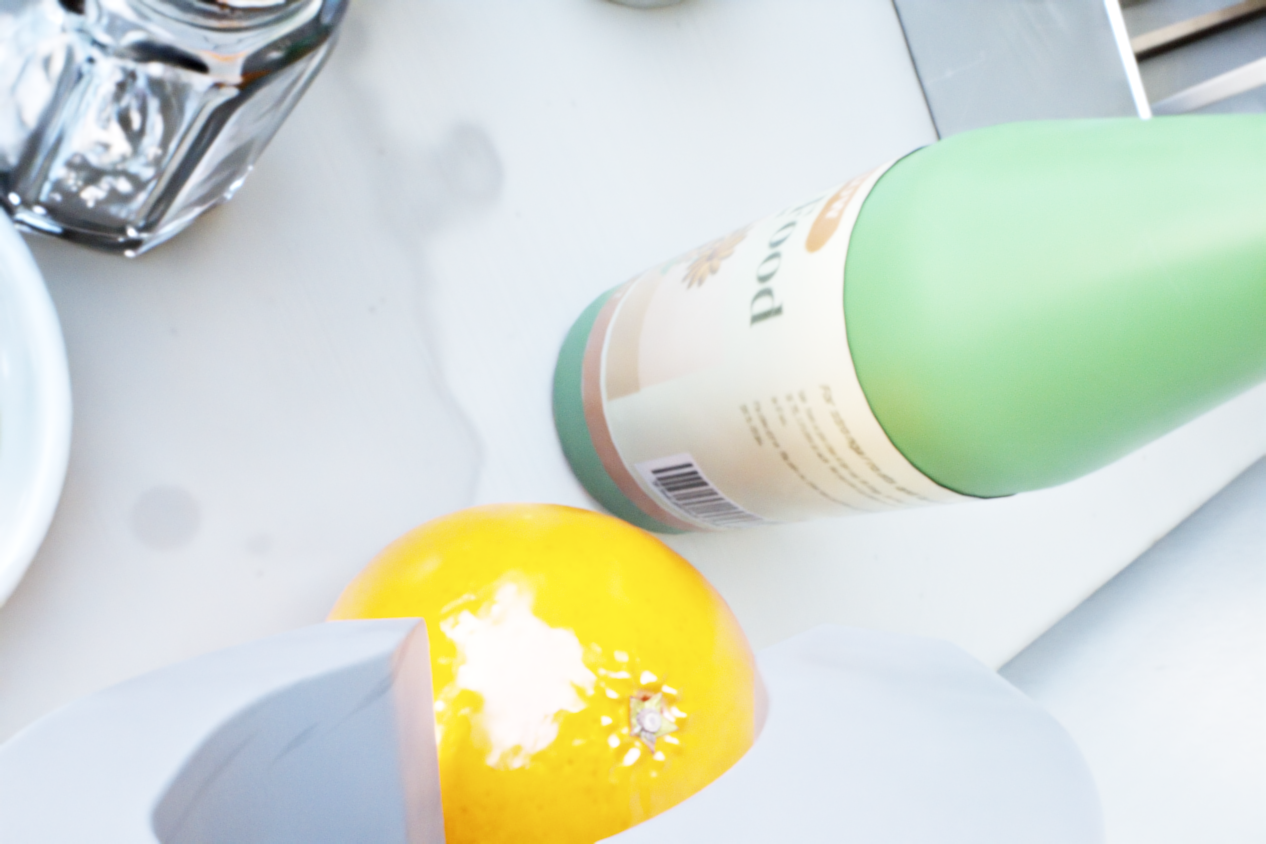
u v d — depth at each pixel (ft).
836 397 0.607
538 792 0.566
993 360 0.542
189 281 0.721
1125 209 0.498
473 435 0.808
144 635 0.698
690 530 0.823
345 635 0.450
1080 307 0.512
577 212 0.857
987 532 1.048
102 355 0.694
